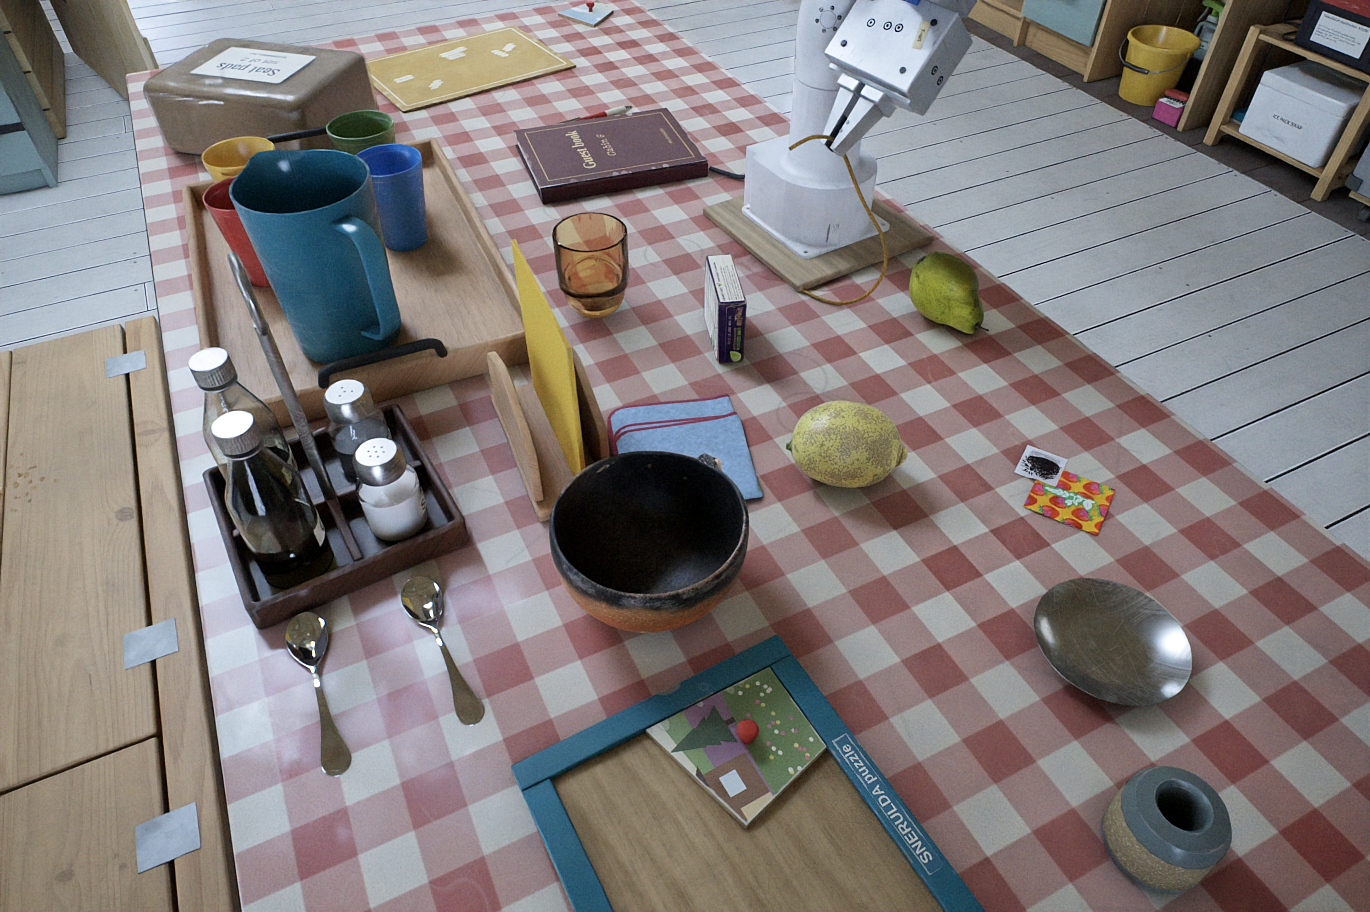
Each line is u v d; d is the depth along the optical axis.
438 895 0.549
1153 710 0.638
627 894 0.546
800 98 0.963
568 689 0.649
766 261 1.031
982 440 0.833
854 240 1.051
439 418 0.853
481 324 0.947
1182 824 0.557
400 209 1.004
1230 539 0.749
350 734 0.624
